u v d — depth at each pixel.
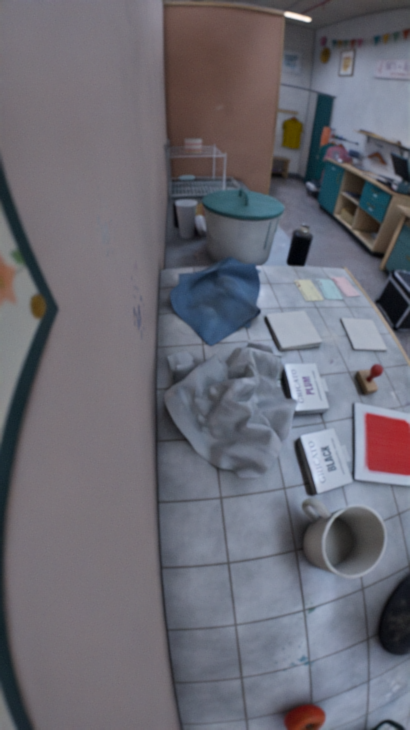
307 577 0.265
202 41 0.820
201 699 0.139
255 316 0.582
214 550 0.300
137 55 0.238
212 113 1.258
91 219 0.157
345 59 1.902
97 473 0.144
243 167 1.593
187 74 1.018
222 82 1.075
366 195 2.359
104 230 0.188
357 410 0.424
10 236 0.061
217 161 1.549
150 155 0.499
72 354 0.129
